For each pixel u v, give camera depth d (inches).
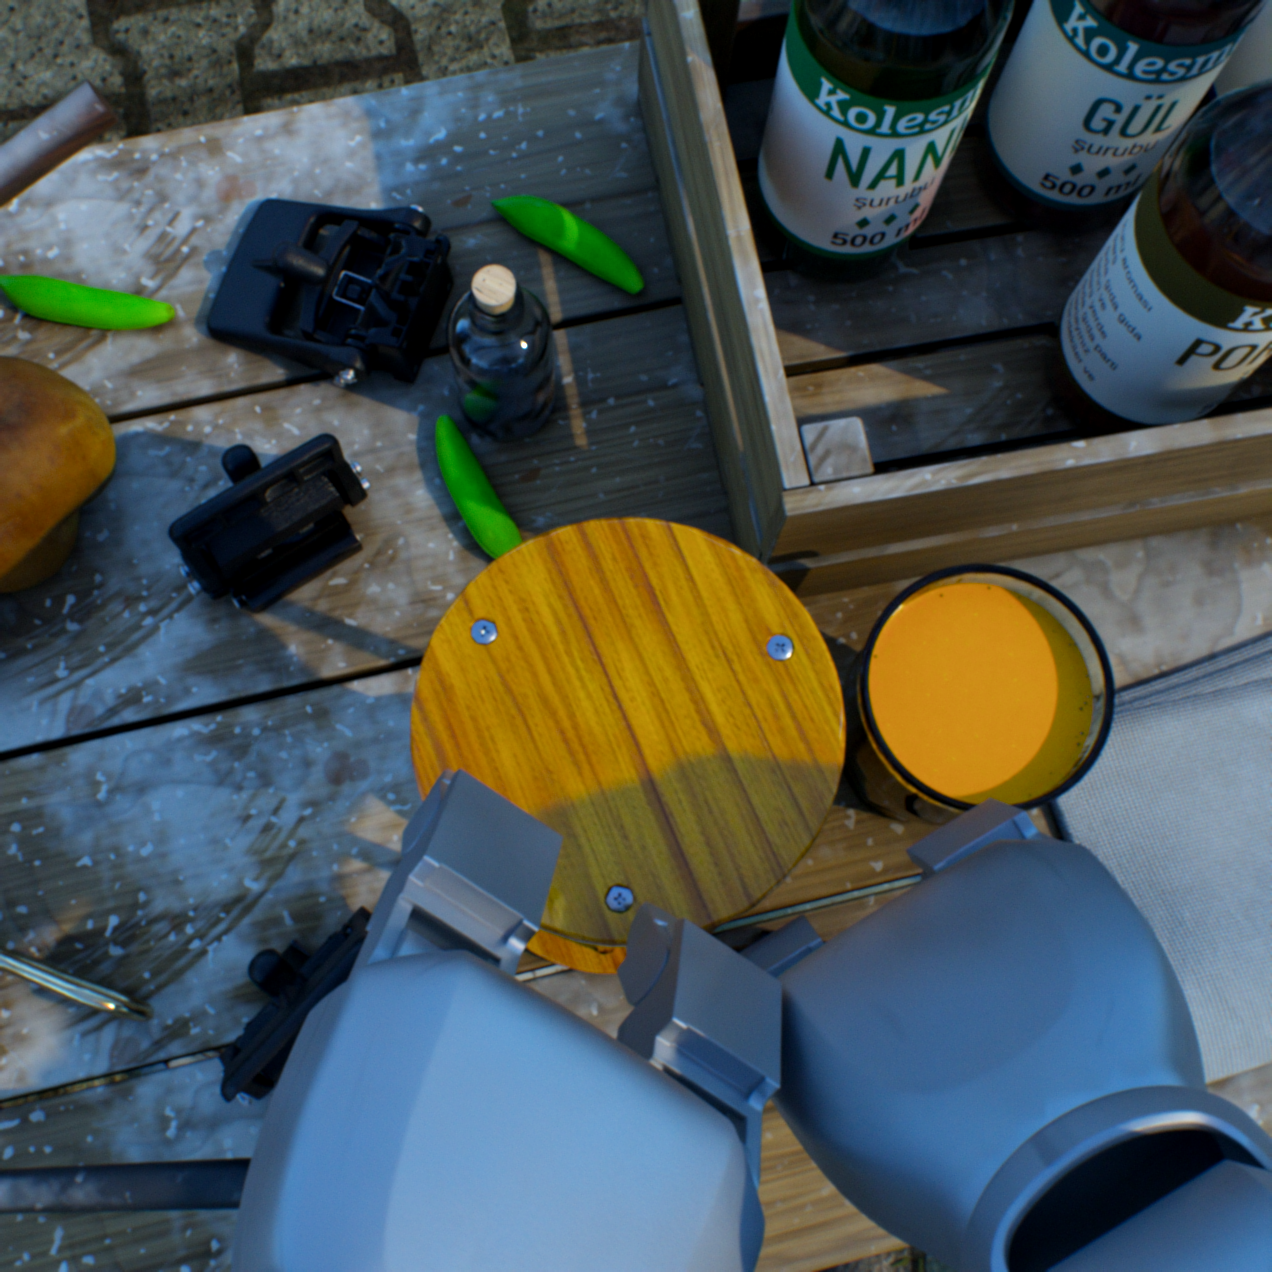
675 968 12.09
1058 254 25.39
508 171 25.86
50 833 22.88
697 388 24.98
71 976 22.00
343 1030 9.70
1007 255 25.35
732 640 15.78
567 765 15.41
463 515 23.95
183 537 20.92
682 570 15.95
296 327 25.04
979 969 11.92
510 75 26.32
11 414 21.79
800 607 15.89
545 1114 9.83
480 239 25.53
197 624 23.75
